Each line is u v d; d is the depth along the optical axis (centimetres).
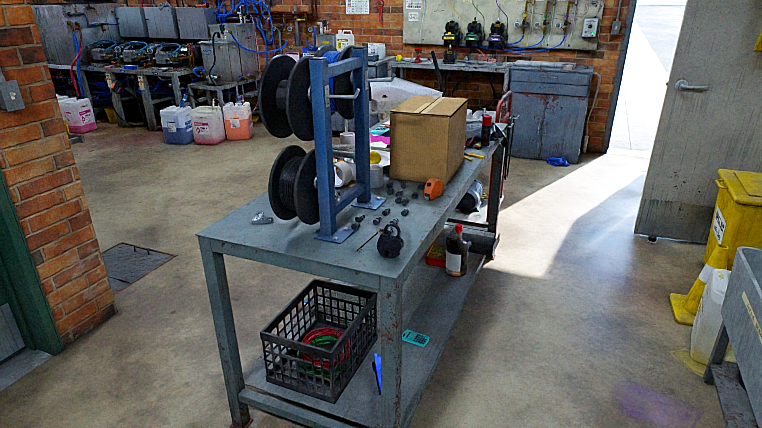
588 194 404.9
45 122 213.5
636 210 375.7
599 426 193.7
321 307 230.3
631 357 229.0
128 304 271.4
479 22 496.0
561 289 280.3
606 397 207.2
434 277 257.2
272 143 544.8
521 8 476.1
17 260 212.1
